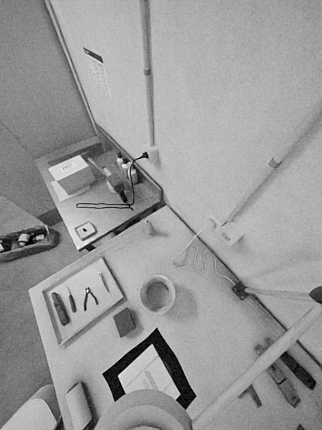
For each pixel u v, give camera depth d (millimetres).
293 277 441
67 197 929
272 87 259
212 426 466
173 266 715
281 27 217
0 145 1066
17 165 1208
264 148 320
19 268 1589
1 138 1044
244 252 566
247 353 553
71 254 1663
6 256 1556
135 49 467
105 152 1154
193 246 765
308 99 233
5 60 835
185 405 488
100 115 1062
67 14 688
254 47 251
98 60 681
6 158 1136
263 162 337
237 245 578
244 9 237
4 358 1224
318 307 256
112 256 741
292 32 212
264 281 561
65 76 1016
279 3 208
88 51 709
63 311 606
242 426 466
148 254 745
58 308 608
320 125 238
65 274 698
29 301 1432
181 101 430
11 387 1140
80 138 1342
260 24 232
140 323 601
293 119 259
